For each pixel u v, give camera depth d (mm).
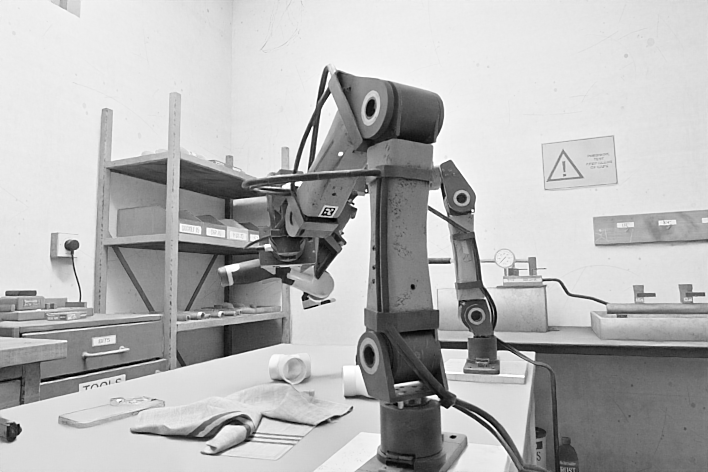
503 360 1235
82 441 634
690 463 1794
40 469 535
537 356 2045
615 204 1977
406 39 2417
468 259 1061
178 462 555
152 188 2225
